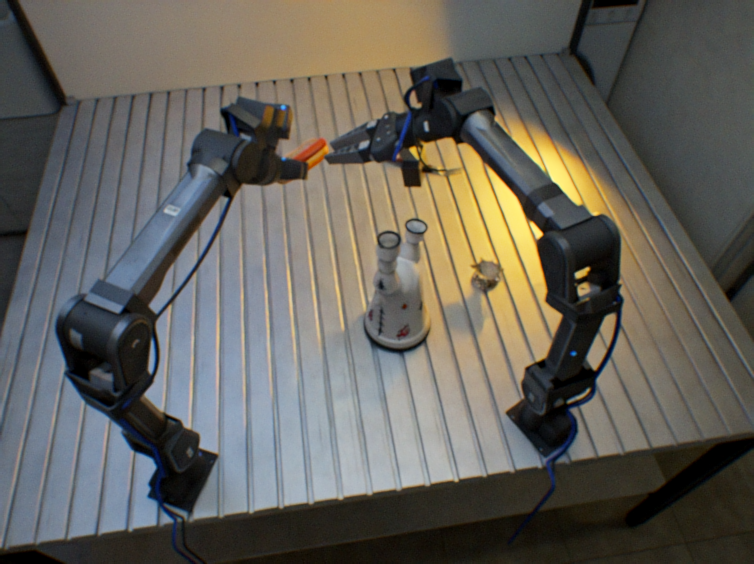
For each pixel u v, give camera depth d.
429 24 1.544
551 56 1.664
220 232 1.293
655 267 1.206
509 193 1.339
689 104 1.652
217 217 1.304
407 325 1.045
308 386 1.054
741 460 1.712
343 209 1.314
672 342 1.099
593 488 1.446
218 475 0.962
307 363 1.082
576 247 0.691
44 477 0.961
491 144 0.793
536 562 1.555
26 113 1.787
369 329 1.090
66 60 1.473
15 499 0.950
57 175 1.393
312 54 1.564
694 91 1.624
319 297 1.171
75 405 1.036
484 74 1.616
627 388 1.044
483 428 1.002
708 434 0.990
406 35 1.560
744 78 1.432
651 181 1.357
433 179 1.369
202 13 1.430
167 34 1.459
